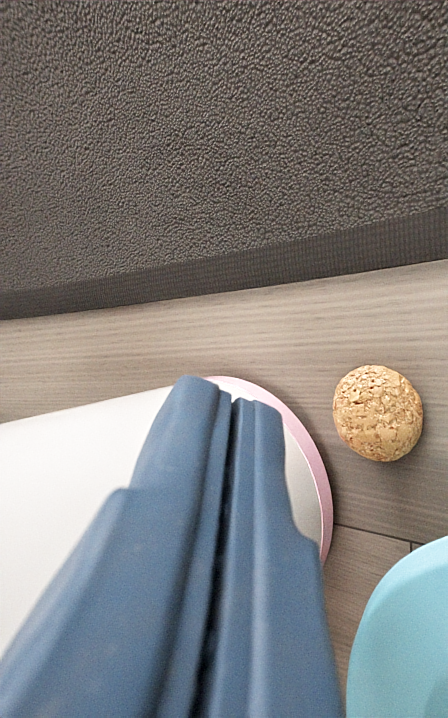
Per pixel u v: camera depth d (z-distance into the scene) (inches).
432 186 5.46
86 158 8.64
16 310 10.41
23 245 10.03
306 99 6.21
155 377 8.74
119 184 8.32
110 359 9.37
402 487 6.32
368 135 5.83
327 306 6.63
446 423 5.90
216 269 7.37
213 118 7.04
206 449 2.47
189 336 8.16
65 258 9.43
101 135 8.34
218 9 6.79
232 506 2.23
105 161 8.41
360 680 3.29
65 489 3.67
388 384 5.74
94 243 8.92
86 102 8.43
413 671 3.08
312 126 6.22
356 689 3.31
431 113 5.39
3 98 9.45
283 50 6.29
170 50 7.31
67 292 9.51
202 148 7.23
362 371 6.08
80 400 10.03
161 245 7.94
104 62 8.05
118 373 9.29
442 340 5.81
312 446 6.44
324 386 6.80
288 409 6.67
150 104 7.65
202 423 2.66
